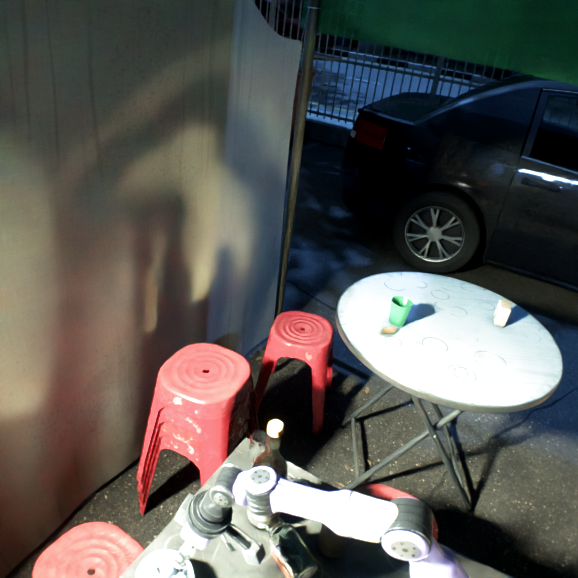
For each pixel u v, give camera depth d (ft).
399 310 5.612
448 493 6.768
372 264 12.373
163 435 5.340
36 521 5.220
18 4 3.180
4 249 3.855
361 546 3.401
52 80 3.656
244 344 8.431
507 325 6.053
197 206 5.949
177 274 6.058
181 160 5.439
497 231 10.993
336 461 7.023
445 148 10.936
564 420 8.250
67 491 5.579
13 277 4.013
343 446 7.268
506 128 10.347
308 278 11.401
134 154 4.719
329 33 6.767
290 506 2.164
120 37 4.142
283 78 6.639
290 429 7.428
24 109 3.547
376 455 7.198
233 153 6.173
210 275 6.722
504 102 10.331
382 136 11.639
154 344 6.032
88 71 3.958
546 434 7.931
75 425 5.332
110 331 5.256
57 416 5.022
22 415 4.612
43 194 3.953
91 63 3.961
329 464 6.965
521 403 4.854
